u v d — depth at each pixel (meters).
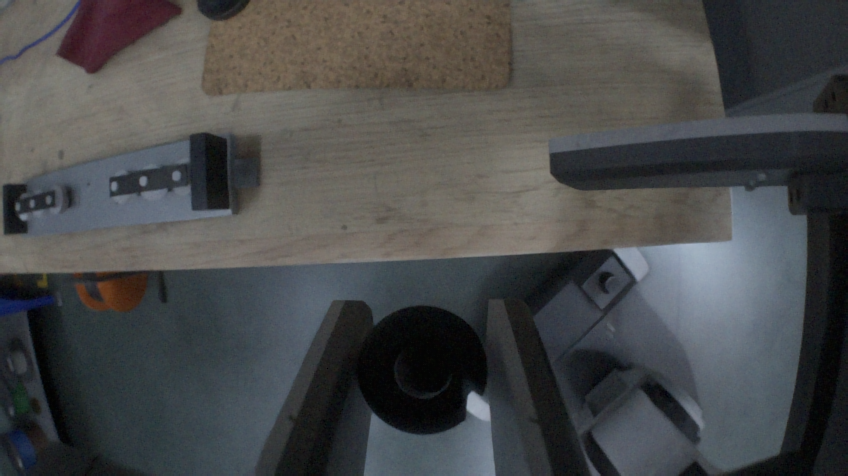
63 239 0.356
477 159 0.322
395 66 0.318
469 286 1.183
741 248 1.115
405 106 0.323
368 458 1.240
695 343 1.145
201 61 0.332
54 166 0.352
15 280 1.330
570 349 0.995
